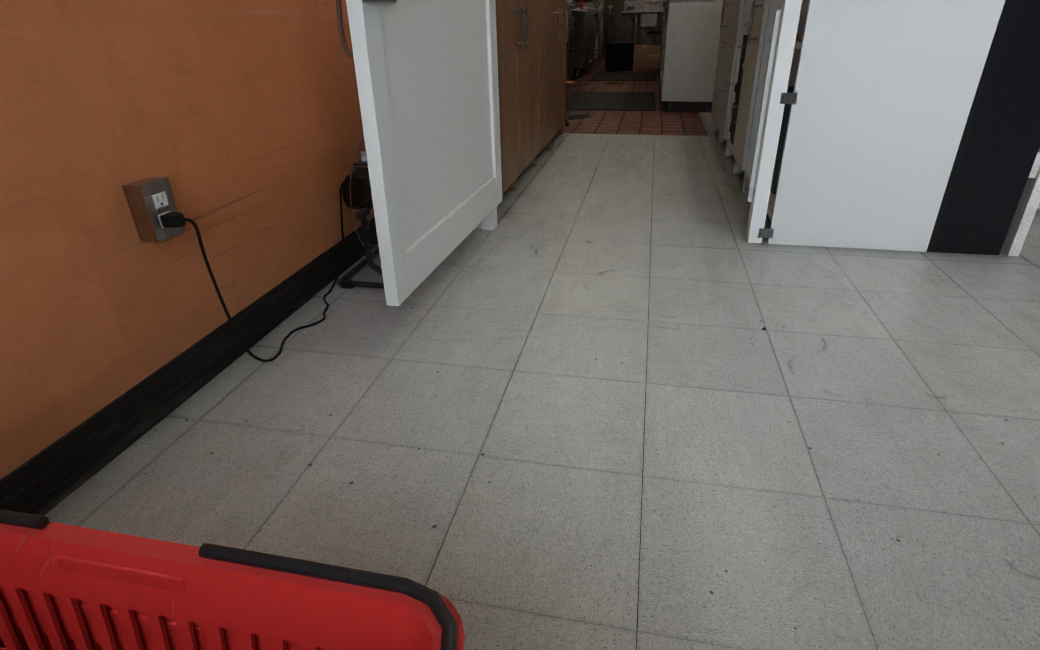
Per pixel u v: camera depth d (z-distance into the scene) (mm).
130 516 980
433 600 303
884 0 1717
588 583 847
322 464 1089
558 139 4026
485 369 1377
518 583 850
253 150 1459
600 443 1129
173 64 1194
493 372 1365
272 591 329
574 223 2351
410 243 1476
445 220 1669
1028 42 1694
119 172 1090
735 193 2711
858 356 1396
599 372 1356
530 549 904
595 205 2573
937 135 1842
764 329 1532
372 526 951
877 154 1901
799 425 1167
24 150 922
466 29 1722
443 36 1559
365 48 1160
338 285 1839
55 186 974
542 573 864
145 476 1067
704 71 4936
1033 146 1804
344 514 976
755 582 843
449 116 1654
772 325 1545
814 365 1364
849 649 751
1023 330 1495
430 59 1491
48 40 946
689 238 2167
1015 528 923
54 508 1001
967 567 859
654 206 2544
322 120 1758
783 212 2042
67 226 999
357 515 973
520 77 2653
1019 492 992
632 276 1857
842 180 1957
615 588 839
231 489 1033
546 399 1264
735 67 3251
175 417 1229
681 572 861
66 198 994
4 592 391
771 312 1613
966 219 1933
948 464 1056
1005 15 1678
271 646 345
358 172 1803
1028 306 1617
